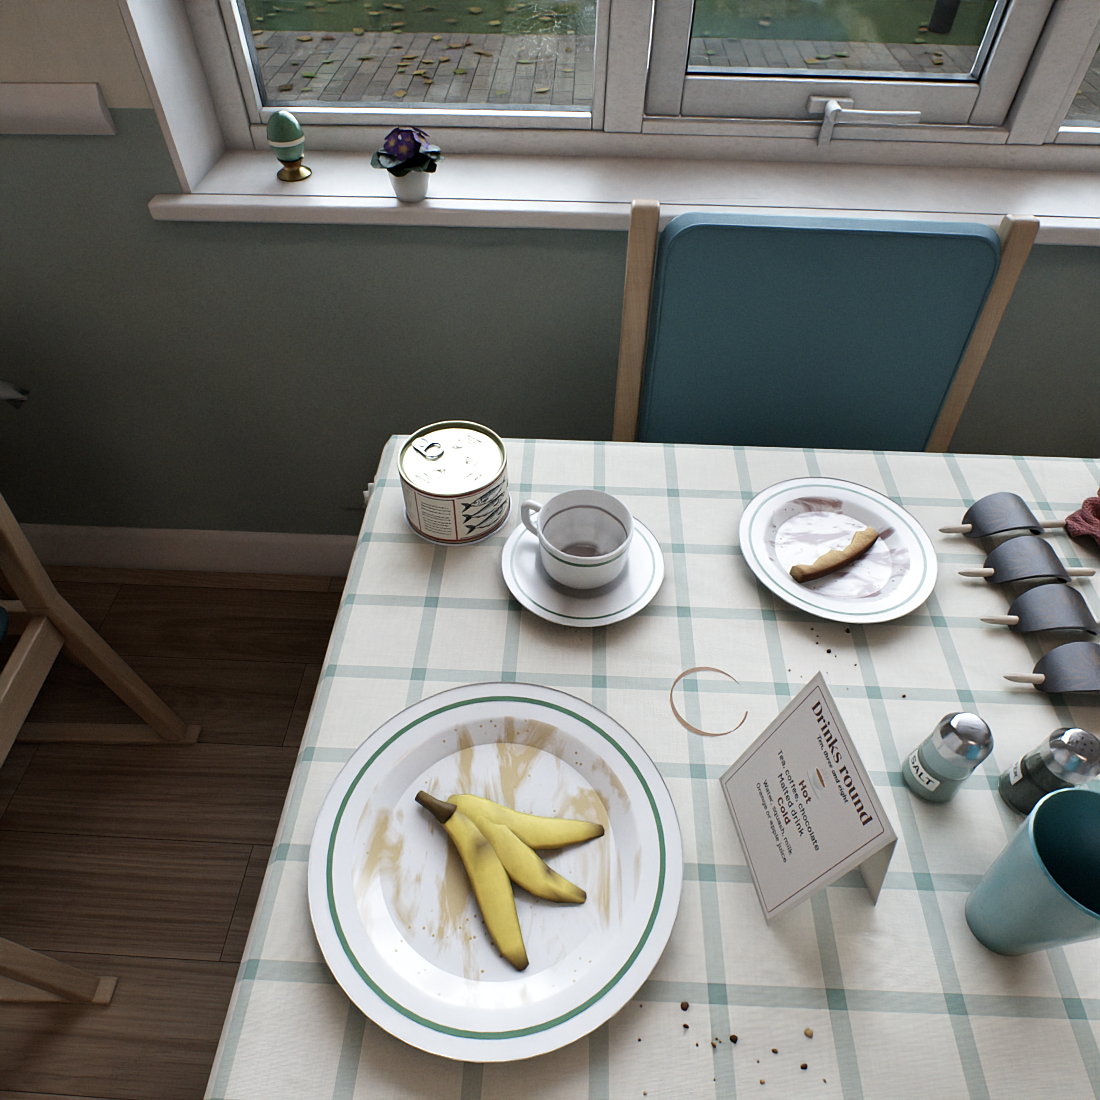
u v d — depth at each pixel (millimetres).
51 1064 1064
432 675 628
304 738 603
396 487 773
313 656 1517
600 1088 443
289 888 516
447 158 1117
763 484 778
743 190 1051
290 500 1499
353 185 1057
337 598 1613
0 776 1346
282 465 1428
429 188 1051
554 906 505
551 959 483
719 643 649
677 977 481
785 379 924
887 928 501
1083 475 789
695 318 889
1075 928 405
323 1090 441
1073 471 793
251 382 1283
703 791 563
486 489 686
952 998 473
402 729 573
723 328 892
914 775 551
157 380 1289
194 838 1277
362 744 562
